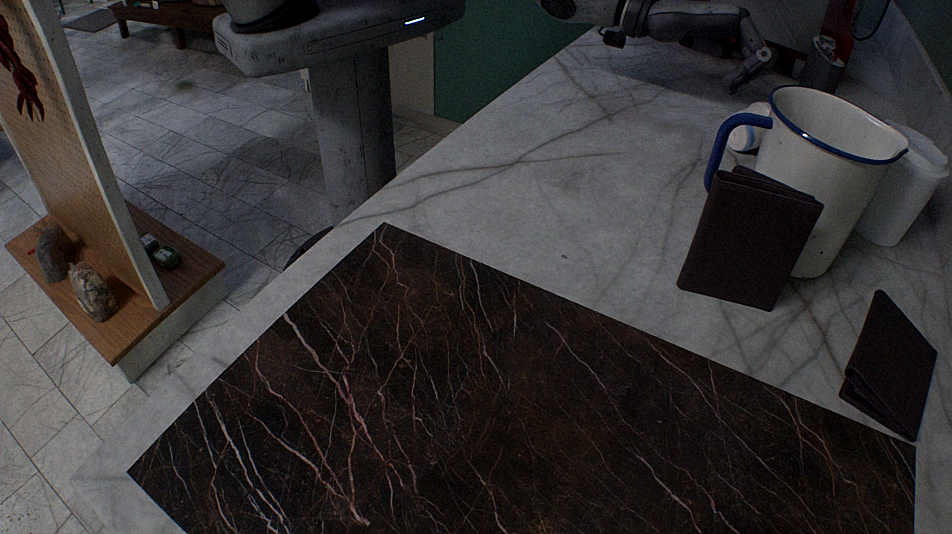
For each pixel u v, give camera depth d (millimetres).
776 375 373
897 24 916
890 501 291
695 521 292
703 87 719
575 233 477
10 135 1321
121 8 2923
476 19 1761
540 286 430
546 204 505
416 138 2133
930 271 464
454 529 288
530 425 338
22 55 899
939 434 329
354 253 444
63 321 1382
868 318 375
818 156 366
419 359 372
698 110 665
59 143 1068
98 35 3325
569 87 687
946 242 469
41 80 915
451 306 407
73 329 1364
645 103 667
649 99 676
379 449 321
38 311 1400
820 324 409
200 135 2148
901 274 459
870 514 286
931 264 473
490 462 319
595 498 303
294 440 321
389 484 305
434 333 388
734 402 352
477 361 373
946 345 393
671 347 386
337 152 1145
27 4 719
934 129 588
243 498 290
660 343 389
